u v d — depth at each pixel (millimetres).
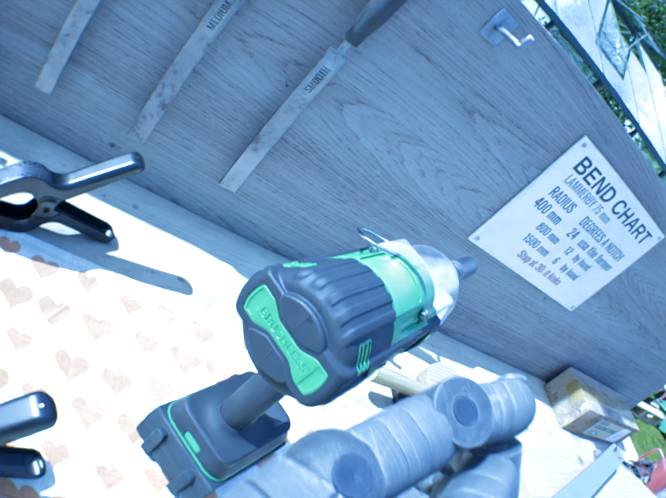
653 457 4408
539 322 927
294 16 479
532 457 699
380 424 131
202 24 440
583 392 995
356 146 603
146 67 481
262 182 614
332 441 121
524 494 639
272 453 447
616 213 756
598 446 1087
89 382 381
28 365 346
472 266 497
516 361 1007
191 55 460
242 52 495
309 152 597
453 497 135
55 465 314
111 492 335
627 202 743
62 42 413
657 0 9340
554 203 718
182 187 595
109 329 430
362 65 532
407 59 536
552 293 865
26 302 377
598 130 644
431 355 818
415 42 523
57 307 400
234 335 544
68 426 342
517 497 164
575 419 982
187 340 492
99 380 390
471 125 610
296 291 251
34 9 400
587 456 842
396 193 663
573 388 1012
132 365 426
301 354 251
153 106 488
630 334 1034
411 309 303
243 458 367
